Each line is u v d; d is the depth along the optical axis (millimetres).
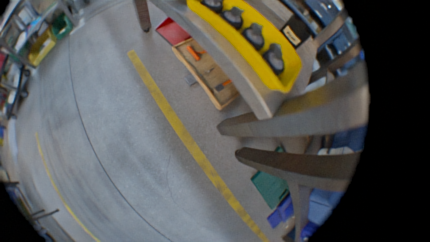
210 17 214
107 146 530
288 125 145
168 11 289
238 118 381
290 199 353
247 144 540
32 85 625
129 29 738
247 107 594
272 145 532
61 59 687
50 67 671
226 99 548
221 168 509
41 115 550
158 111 584
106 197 442
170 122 571
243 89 229
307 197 107
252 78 206
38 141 487
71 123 552
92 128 551
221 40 229
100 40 717
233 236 344
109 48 692
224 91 559
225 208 436
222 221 405
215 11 233
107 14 816
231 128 381
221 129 476
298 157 174
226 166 511
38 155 451
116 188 467
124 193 461
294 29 165
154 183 487
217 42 227
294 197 139
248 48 174
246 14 248
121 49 686
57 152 489
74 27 802
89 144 526
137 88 615
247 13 243
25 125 504
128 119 571
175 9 259
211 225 399
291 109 142
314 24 495
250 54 188
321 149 147
